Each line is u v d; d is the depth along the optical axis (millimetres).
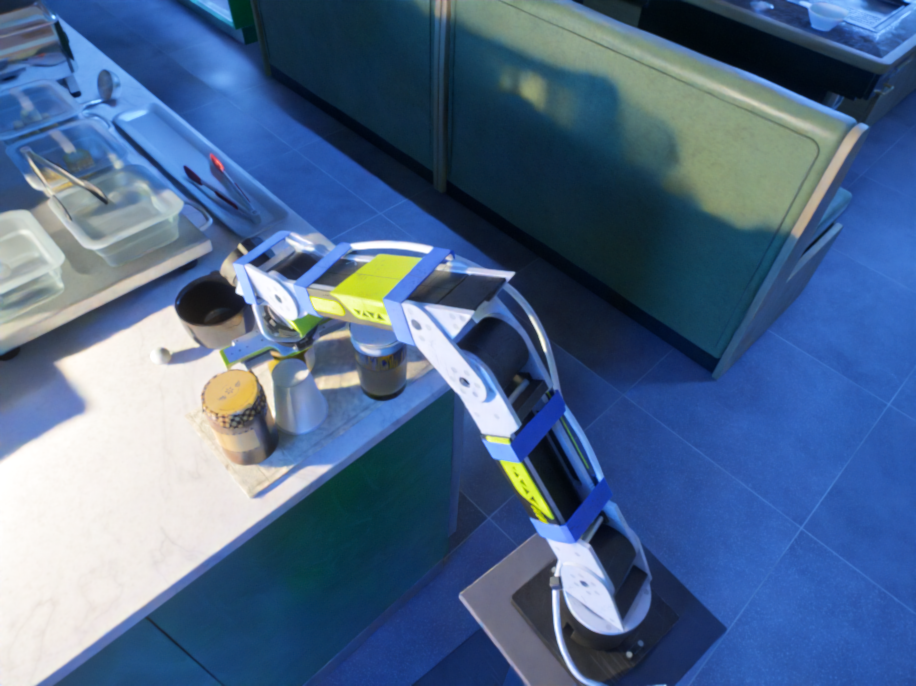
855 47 1926
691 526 1679
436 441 1067
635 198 1873
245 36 3378
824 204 1526
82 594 726
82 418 881
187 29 3511
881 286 2322
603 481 616
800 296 2272
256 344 792
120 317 1007
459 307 489
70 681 716
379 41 2377
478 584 758
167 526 783
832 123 1381
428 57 2223
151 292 1045
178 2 3745
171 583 738
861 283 2329
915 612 1548
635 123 1735
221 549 768
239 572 848
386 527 1133
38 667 674
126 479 823
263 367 945
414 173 2682
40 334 930
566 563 629
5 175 1140
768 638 1498
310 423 867
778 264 1621
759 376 2023
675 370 2027
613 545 627
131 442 859
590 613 660
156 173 1261
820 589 1579
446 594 1541
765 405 1948
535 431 567
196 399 909
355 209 2509
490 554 1611
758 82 1476
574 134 1917
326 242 1141
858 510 1725
